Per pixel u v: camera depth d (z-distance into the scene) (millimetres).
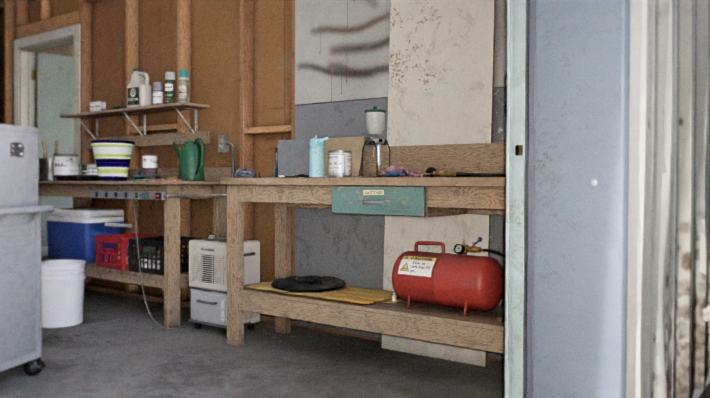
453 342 2739
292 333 3803
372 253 3625
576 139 1627
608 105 1581
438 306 3027
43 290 3902
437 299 2882
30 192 2901
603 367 1594
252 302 3426
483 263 2778
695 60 2442
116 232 4740
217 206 4212
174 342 3578
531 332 1696
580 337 1626
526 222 1780
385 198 2906
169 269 3923
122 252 4222
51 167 4901
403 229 3416
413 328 2852
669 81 1977
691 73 2222
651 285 1947
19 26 5905
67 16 5418
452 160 3174
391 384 2852
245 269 3797
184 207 4623
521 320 1801
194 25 4625
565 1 1639
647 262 1904
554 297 1663
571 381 1640
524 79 1762
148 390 2753
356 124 3680
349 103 3707
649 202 1910
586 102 1611
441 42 3315
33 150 2917
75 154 4816
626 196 1590
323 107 3817
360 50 3657
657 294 1993
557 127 1654
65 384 2826
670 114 1979
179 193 3974
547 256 1673
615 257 1575
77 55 5298
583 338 1622
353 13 3682
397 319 2900
